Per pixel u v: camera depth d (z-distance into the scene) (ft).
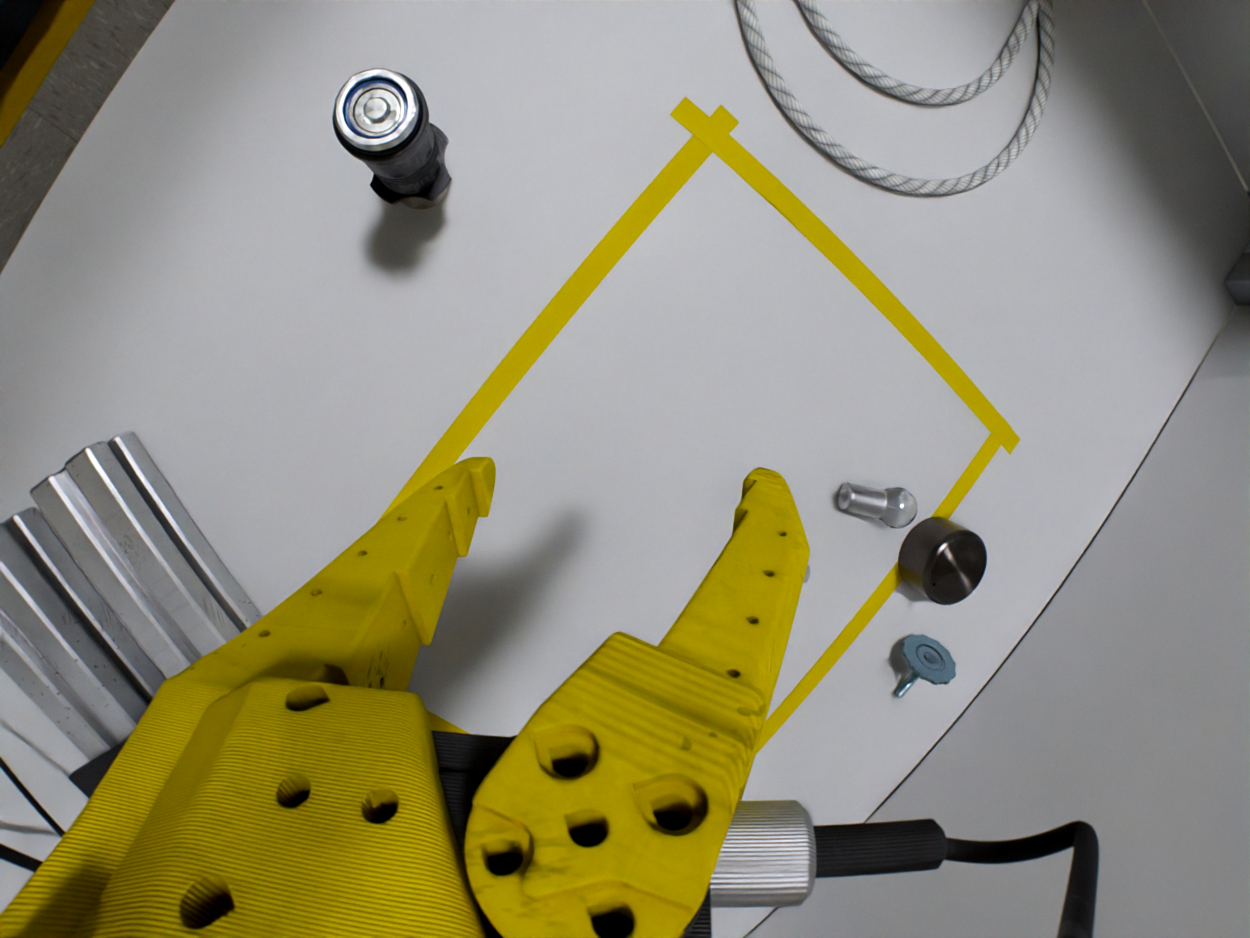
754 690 0.192
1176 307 1.155
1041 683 1.162
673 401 0.985
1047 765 1.043
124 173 0.743
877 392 1.049
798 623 1.129
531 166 0.862
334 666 0.233
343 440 0.903
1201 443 1.118
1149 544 1.116
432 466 0.937
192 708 0.198
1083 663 1.105
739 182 0.922
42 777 0.922
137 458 0.809
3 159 2.658
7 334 0.756
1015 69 0.956
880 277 1.001
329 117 0.790
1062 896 0.872
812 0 0.843
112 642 0.849
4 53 2.973
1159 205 1.085
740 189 0.925
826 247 0.971
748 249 0.950
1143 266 1.110
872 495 1.036
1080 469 1.190
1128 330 1.138
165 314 0.806
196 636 0.794
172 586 0.772
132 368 0.812
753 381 1.002
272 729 0.166
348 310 0.861
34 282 0.749
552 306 0.915
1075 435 1.166
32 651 0.763
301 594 0.276
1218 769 0.802
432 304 0.883
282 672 0.225
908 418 1.073
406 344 0.889
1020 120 0.982
